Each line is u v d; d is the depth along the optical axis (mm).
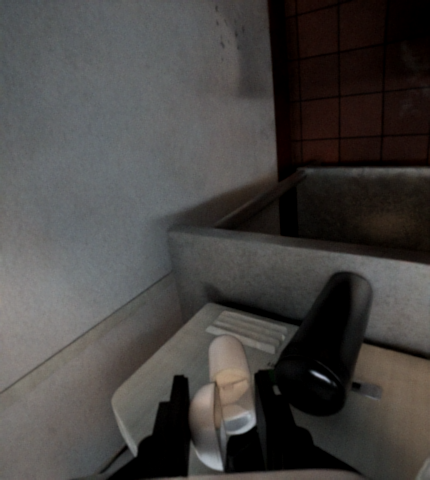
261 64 1086
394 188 1029
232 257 583
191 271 657
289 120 1326
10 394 493
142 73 660
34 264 511
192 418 144
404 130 1125
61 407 571
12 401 496
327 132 1271
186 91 779
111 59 594
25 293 502
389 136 1158
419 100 1070
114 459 444
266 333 523
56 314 550
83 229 580
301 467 111
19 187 481
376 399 387
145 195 697
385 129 1157
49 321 540
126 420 404
